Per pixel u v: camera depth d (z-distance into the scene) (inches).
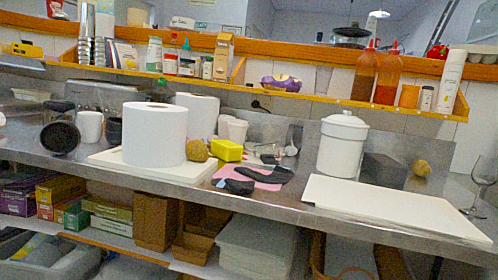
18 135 40.49
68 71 64.07
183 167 34.14
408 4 323.01
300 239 48.63
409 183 42.07
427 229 27.43
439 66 47.19
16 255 44.22
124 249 39.97
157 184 31.22
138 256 39.57
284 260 37.35
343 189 34.95
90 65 55.32
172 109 33.92
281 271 36.47
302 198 30.81
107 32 54.59
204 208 49.72
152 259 39.14
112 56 54.83
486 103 47.64
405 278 37.87
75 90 52.80
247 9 290.99
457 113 44.24
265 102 55.32
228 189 31.09
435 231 27.29
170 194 31.10
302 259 43.16
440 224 28.44
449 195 38.87
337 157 39.65
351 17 411.25
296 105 54.51
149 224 39.29
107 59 54.77
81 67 54.44
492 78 45.92
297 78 50.47
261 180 34.20
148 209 38.91
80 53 55.86
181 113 33.33
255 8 320.78
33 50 59.07
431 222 28.66
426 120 50.14
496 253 25.12
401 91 45.65
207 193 30.11
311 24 424.61
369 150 51.54
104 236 42.24
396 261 40.73
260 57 53.71
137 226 39.82
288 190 33.08
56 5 70.44
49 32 62.56
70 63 54.84
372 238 27.19
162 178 31.84
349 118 39.35
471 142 49.20
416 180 44.09
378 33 407.54
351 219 27.85
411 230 27.09
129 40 58.79
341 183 37.08
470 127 48.80
